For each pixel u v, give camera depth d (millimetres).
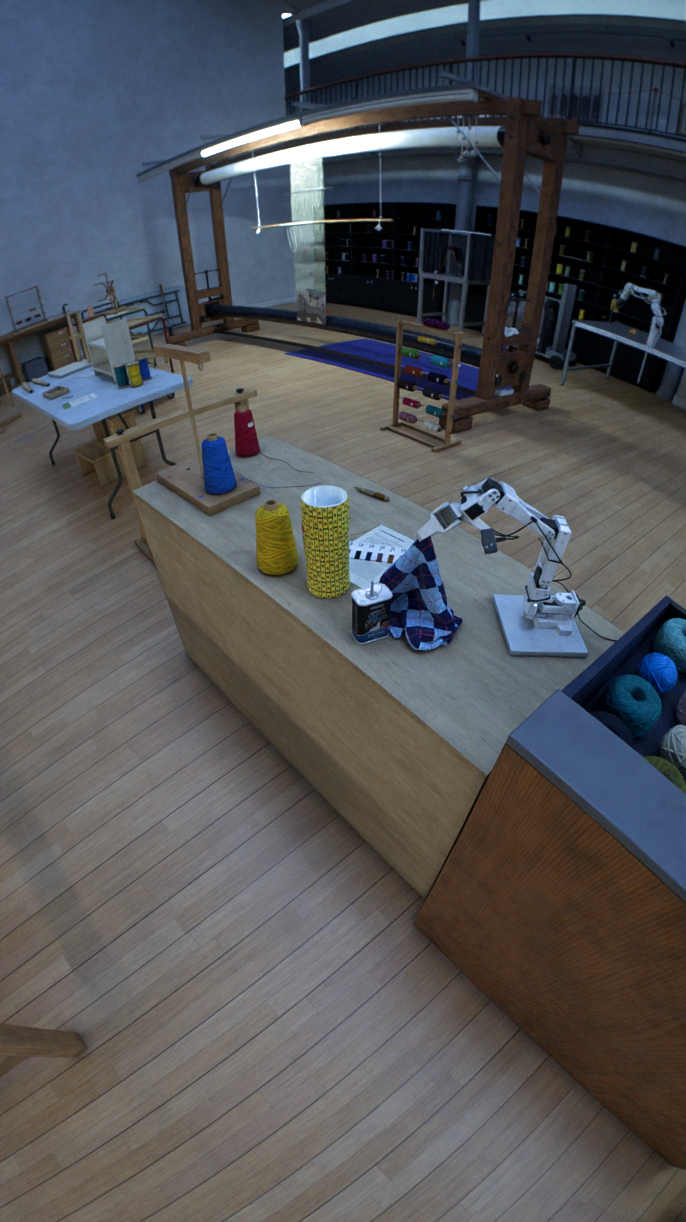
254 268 6416
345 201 5567
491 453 3174
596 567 2439
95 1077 1194
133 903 1503
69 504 2907
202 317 5182
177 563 1465
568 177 3312
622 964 672
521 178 1799
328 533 938
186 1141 1110
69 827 1644
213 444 1175
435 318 6200
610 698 755
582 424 3691
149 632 2162
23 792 1718
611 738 595
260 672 1450
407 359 4624
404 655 989
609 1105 1094
